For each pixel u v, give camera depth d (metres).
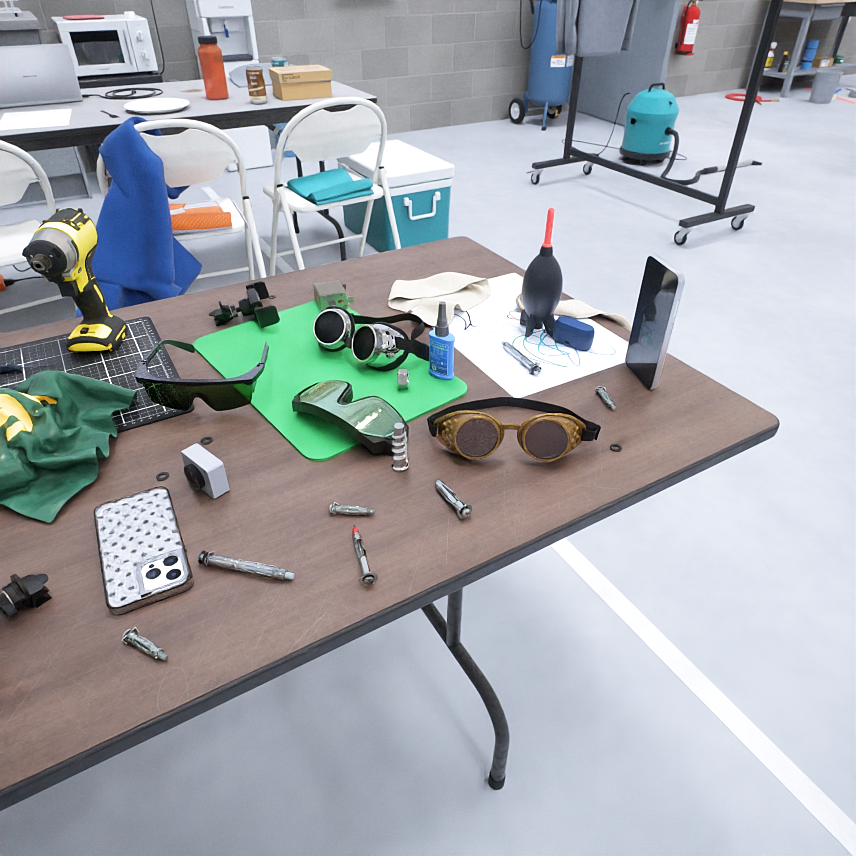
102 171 1.956
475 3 4.972
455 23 4.974
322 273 1.164
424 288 1.102
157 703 0.502
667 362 0.920
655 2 4.801
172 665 0.528
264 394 0.842
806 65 6.736
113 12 3.873
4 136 1.996
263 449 0.756
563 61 5.065
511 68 5.419
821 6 6.074
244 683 0.521
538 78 5.162
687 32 5.999
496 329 0.996
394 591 0.590
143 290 2.101
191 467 0.675
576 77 3.789
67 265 0.820
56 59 2.283
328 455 0.742
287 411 0.812
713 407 0.830
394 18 4.723
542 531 0.652
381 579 0.602
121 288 2.044
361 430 0.734
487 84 5.383
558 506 0.682
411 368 0.896
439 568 0.613
